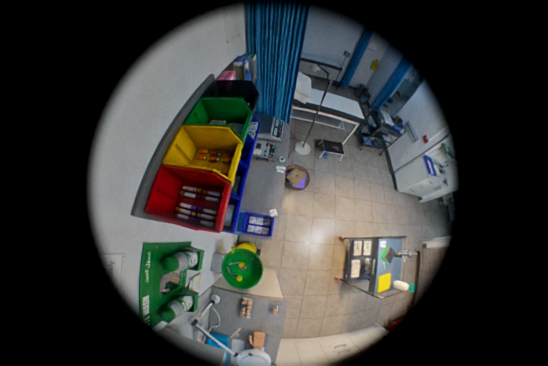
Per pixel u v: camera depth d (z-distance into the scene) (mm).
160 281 307
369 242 1539
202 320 591
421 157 1519
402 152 1960
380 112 1710
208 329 642
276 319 723
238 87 486
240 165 563
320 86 3214
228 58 525
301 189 2007
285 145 1239
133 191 234
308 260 1702
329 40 2161
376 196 2103
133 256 223
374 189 2150
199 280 595
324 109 1714
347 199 2048
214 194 398
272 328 691
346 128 2633
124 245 199
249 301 733
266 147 1130
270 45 643
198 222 363
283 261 1685
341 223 1906
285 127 1322
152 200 276
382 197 2105
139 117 208
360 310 1399
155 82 213
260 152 1107
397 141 2089
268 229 968
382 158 2436
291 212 1929
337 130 2577
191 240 552
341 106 1772
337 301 1479
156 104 247
